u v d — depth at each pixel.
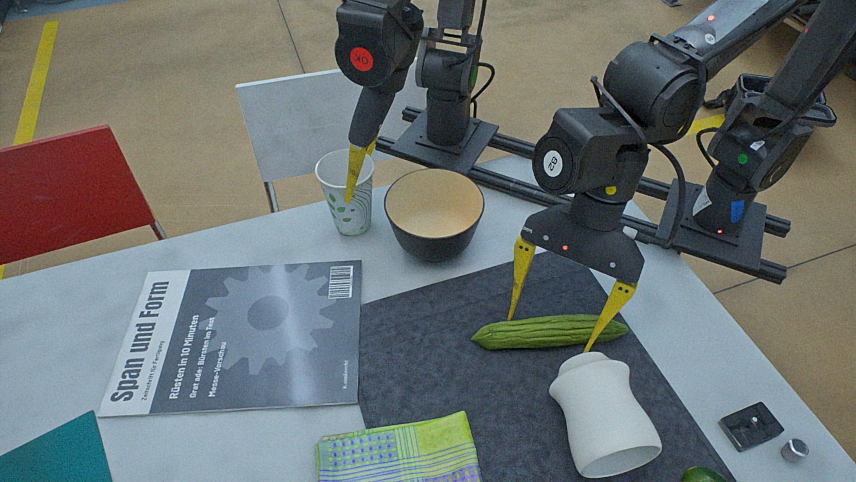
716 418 0.611
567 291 0.724
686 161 2.039
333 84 0.993
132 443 0.593
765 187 0.676
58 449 0.587
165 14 2.837
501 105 2.278
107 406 0.617
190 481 0.567
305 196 1.916
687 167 2.016
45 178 0.883
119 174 0.927
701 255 0.761
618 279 0.585
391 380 0.639
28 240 0.934
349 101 1.022
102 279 0.744
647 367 0.649
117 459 0.581
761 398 0.626
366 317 0.698
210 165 2.029
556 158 0.488
